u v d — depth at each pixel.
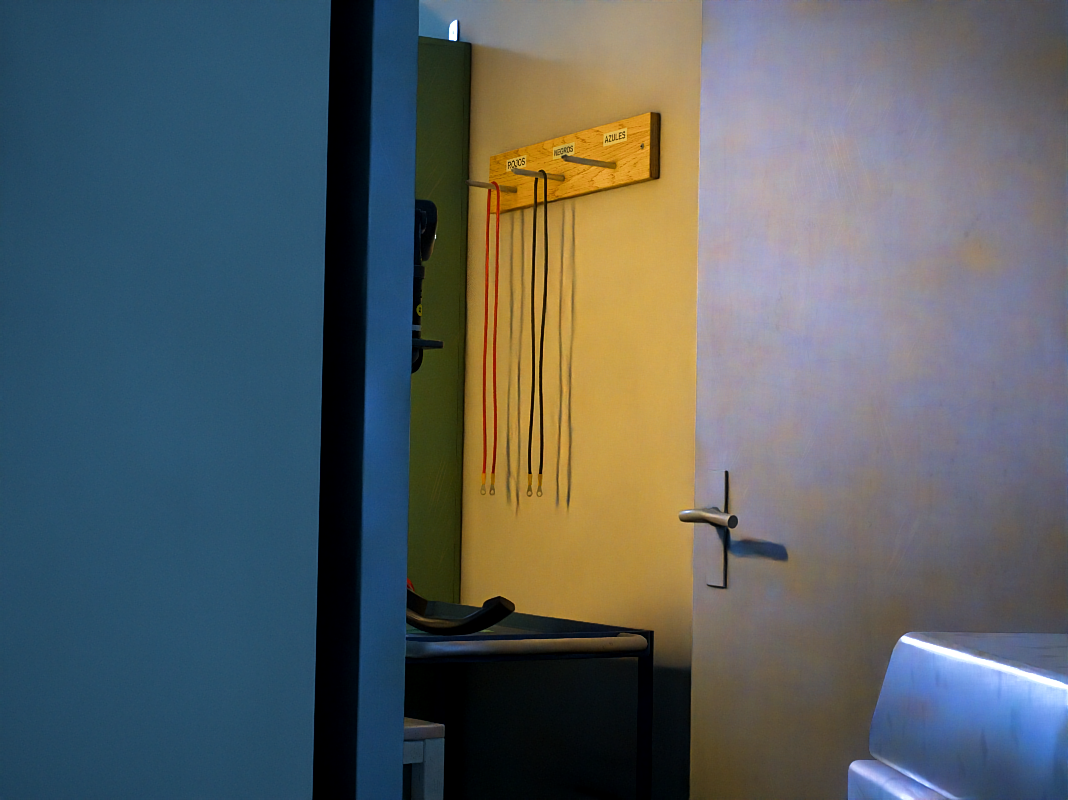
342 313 1.204
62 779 1.080
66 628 1.083
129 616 1.100
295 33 1.156
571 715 3.231
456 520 3.581
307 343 1.155
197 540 1.120
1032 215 2.106
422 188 3.565
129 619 1.100
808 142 2.473
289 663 1.145
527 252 3.414
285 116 1.152
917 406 2.265
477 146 3.589
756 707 2.531
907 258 2.291
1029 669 1.058
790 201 2.503
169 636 1.111
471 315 3.586
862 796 1.325
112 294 1.100
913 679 1.263
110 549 1.096
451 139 3.595
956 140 2.221
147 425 1.108
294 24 1.156
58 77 1.089
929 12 2.271
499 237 3.504
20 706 1.070
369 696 1.168
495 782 3.445
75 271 1.090
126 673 1.098
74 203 1.091
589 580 3.197
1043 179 2.093
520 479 3.407
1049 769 1.016
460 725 3.566
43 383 1.080
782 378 2.505
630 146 3.100
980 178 2.182
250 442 1.137
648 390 3.065
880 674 2.308
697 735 2.652
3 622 1.067
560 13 3.344
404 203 1.187
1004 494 2.129
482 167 3.569
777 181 2.531
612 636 2.869
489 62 3.560
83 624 1.088
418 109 3.565
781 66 2.532
